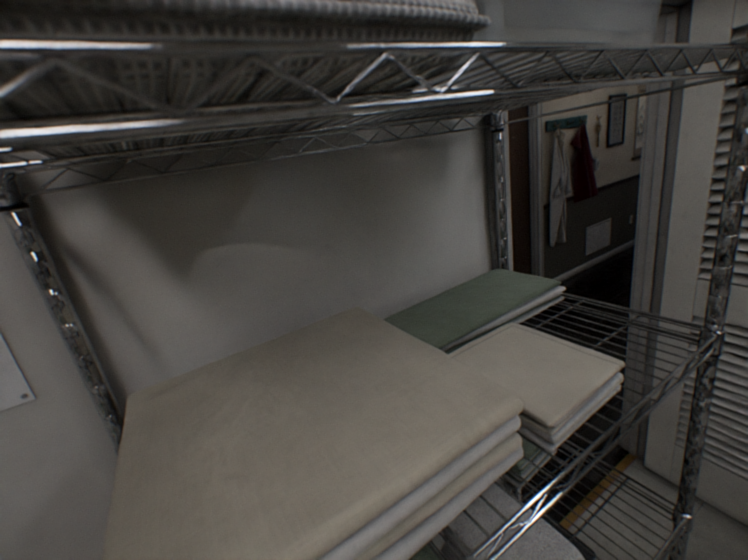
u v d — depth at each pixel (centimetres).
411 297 82.2
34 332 48.7
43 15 14.4
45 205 46.8
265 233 62.2
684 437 163.1
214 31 17.7
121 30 15.8
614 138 420.0
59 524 54.6
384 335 54.6
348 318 62.6
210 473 33.9
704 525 154.3
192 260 57.1
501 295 73.0
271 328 66.1
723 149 124.4
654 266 156.9
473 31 25.9
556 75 39.8
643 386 176.9
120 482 34.4
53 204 47.2
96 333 52.3
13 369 48.0
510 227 92.9
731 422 146.3
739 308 132.4
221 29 17.8
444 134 78.1
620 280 397.3
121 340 54.1
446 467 33.1
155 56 13.7
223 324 61.5
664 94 136.4
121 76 17.5
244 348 64.2
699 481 162.2
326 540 26.8
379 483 30.0
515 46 22.8
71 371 51.7
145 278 54.2
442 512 34.0
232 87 22.4
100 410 50.8
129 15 15.7
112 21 15.5
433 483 32.1
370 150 69.6
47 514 53.5
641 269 162.1
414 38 23.7
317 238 67.4
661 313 155.9
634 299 168.5
